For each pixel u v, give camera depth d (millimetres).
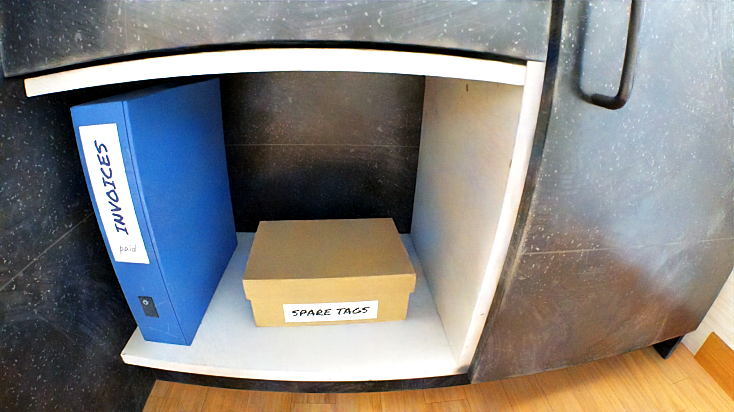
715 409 331
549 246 273
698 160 246
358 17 187
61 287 247
